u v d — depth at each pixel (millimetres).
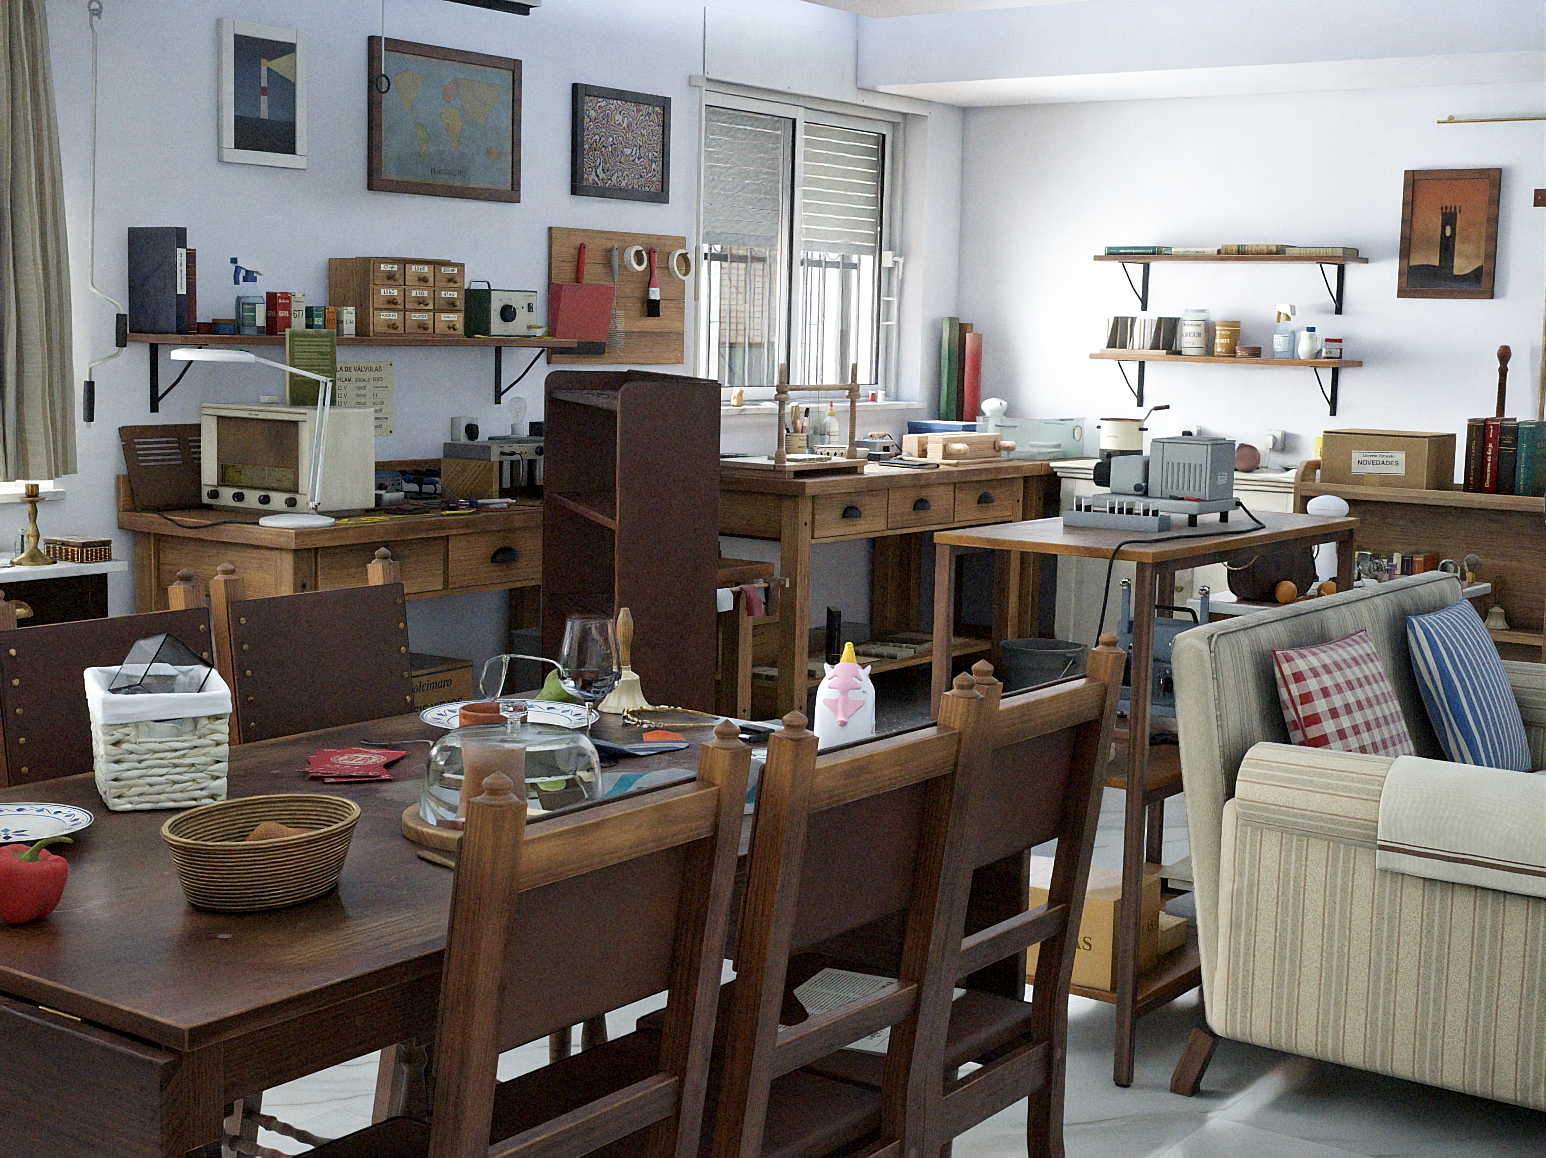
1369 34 6642
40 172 4942
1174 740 4216
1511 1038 3448
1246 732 3787
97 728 2604
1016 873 2990
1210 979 3776
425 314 5865
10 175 4848
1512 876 3393
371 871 2313
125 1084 1814
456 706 3181
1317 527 4342
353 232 5872
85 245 5177
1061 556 7806
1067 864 2740
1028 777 2637
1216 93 7691
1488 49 6432
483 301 6082
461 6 6127
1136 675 3774
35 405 4968
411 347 6090
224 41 5427
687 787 2004
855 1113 2429
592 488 5519
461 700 5768
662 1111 2072
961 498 7415
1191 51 6994
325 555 5066
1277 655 3811
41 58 4898
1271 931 3679
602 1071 2525
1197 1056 3803
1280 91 7579
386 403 6029
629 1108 2025
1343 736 3808
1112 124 8024
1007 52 7394
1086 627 7772
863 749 2204
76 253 5158
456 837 2408
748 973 2131
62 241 5045
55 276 5042
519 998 1893
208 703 2563
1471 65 6734
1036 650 7358
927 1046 2433
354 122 5839
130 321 5285
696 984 2061
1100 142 8060
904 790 2328
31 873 2062
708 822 2021
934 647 4018
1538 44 6345
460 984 1797
